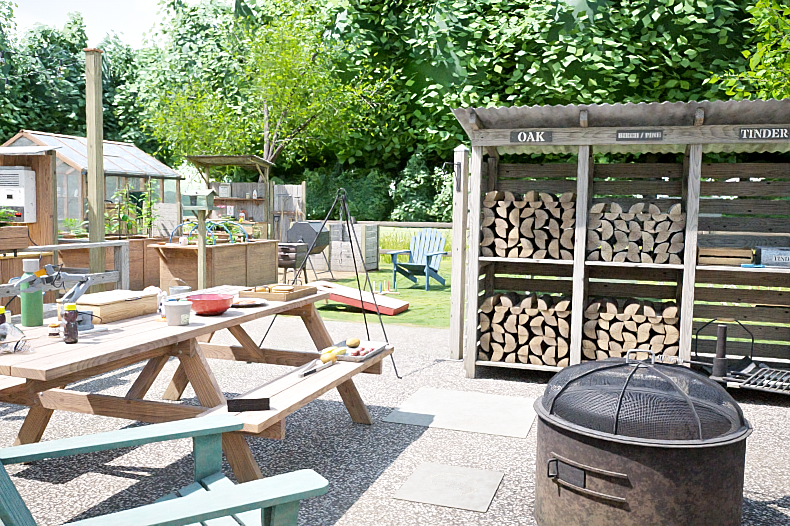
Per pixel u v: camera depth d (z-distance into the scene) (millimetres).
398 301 8860
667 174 5515
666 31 35551
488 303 5366
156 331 3001
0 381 3349
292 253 10936
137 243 10304
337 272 13616
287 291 4067
